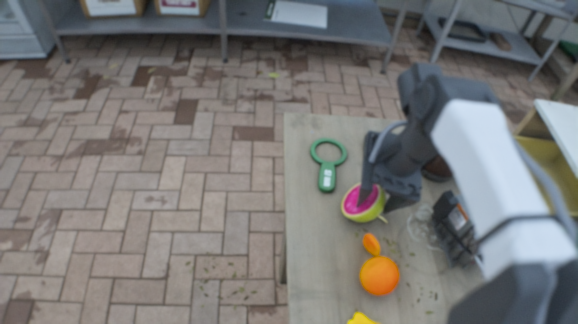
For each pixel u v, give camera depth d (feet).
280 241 4.927
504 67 8.742
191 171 5.350
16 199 4.608
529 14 8.250
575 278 0.775
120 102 5.959
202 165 5.440
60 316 3.880
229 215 5.027
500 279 0.787
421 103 1.235
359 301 1.789
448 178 2.277
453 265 1.959
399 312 1.786
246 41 7.477
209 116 6.042
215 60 6.951
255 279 4.584
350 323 1.698
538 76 8.904
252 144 5.833
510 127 7.245
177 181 5.213
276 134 6.017
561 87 7.838
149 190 5.065
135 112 5.864
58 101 5.785
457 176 1.099
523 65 9.068
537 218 0.835
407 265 1.940
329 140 2.337
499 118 1.068
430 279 1.915
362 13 7.412
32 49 6.087
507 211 0.862
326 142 2.348
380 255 1.952
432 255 2.001
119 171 5.160
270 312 4.365
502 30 8.645
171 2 6.105
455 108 1.066
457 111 1.058
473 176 1.011
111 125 5.642
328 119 2.487
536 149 2.526
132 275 4.328
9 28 5.614
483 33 7.909
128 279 4.298
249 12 6.760
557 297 0.832
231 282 4.501
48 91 5.891
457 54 8.618
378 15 7.481
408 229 2.075
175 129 5.767
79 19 6.013
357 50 7.892
